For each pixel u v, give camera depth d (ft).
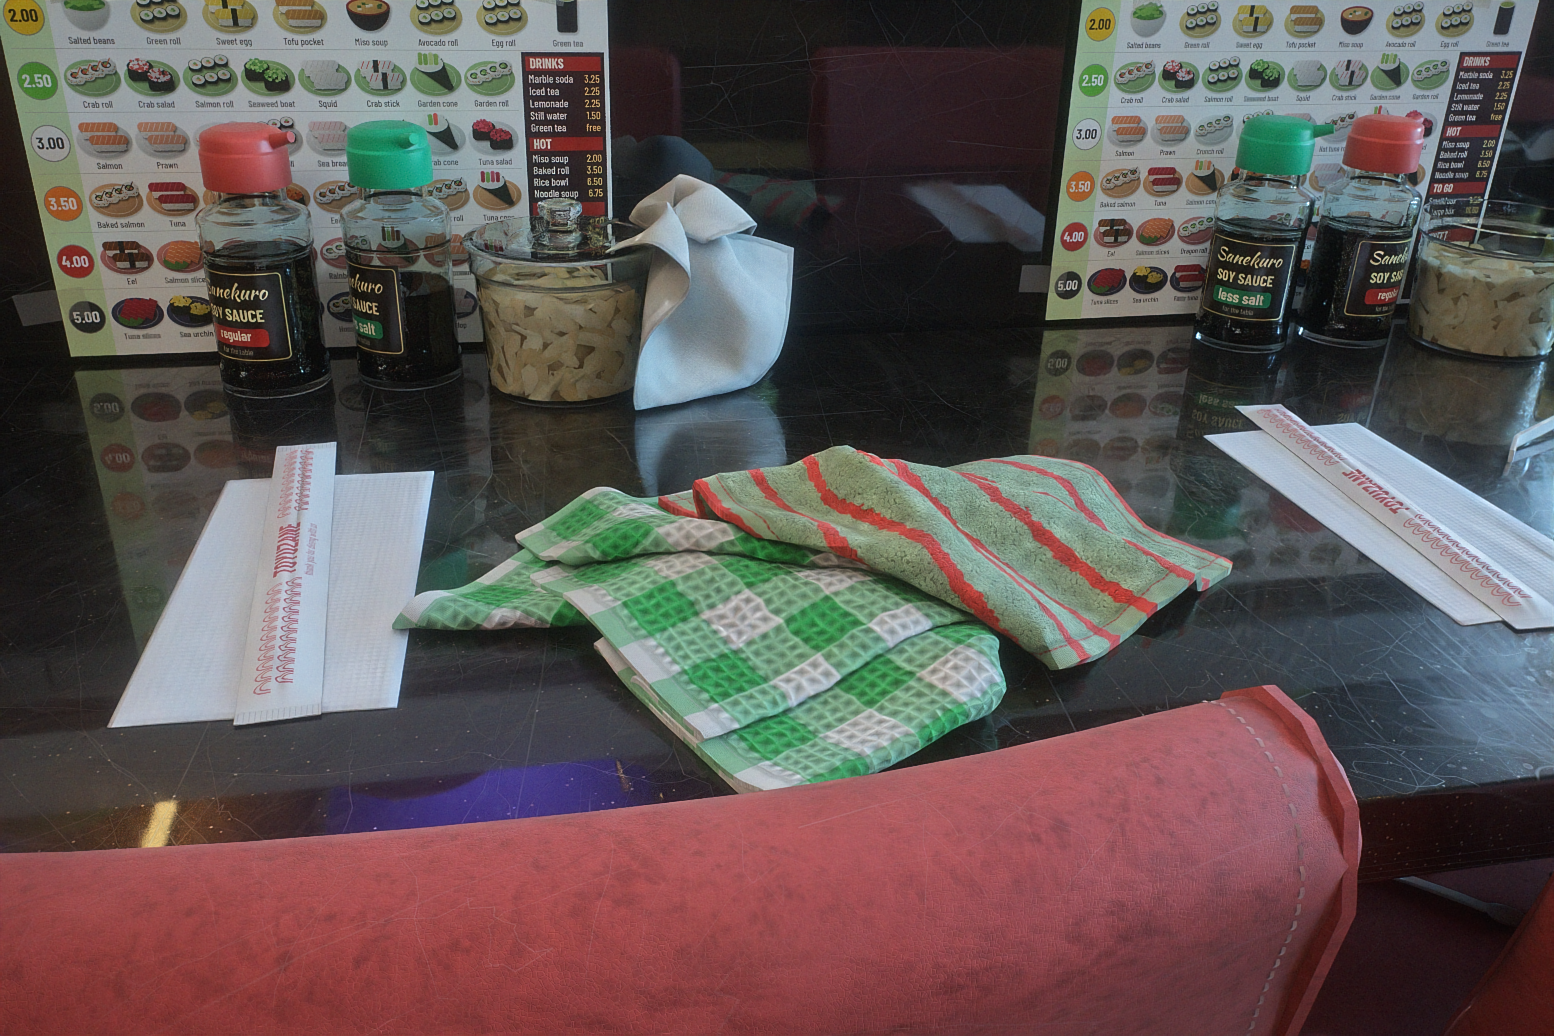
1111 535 1.897
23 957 0.768
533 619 1.734
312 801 1.432
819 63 2.671
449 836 0.868
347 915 0.798
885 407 2.520
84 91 2.396
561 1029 0.781
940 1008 0.847
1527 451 2.414
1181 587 1.830
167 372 2.580
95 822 1.391
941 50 2.709
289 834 1.383
